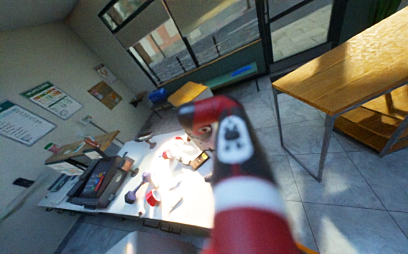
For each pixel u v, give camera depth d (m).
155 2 2.330
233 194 0.142
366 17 2.130
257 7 2.198
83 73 2.959
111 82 3.434
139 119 3.935
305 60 2.635
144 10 2.443
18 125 2.112
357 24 2.194
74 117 2.669
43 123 2.318
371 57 0.855
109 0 2.474
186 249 1.257
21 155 2.085
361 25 2.196
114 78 3.526
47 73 2.493
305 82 0.956
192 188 0.863
